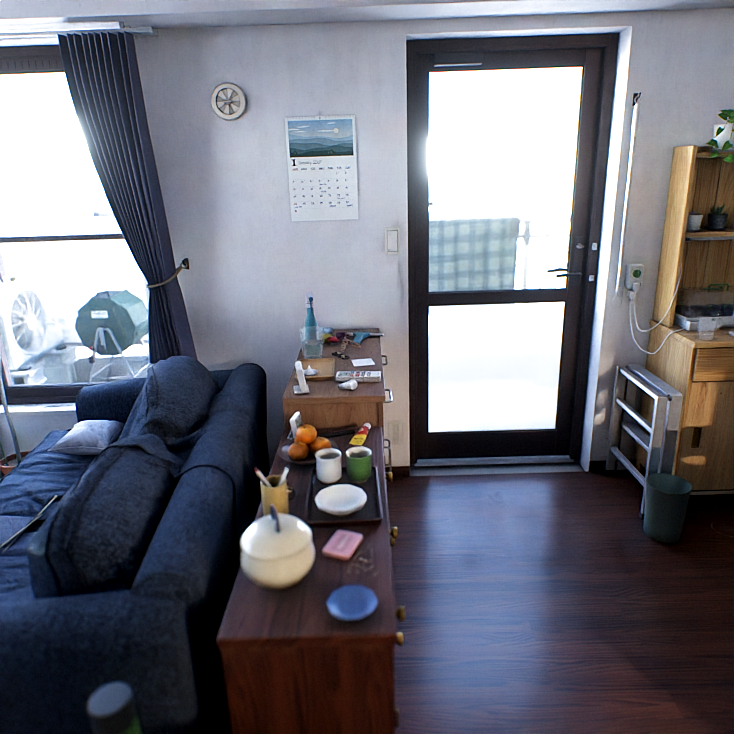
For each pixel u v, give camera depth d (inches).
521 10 89.80
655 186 101.10
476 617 80.66
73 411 113.60
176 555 48.94
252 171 100.46
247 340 109.87
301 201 101.76
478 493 111.55
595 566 90.12
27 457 94.14
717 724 64.16
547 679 70.52
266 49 94.60
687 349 95.94
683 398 97.62
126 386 98.15
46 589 50.96
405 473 118.16
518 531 99.46
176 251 104.73
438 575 89.30
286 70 95.55
